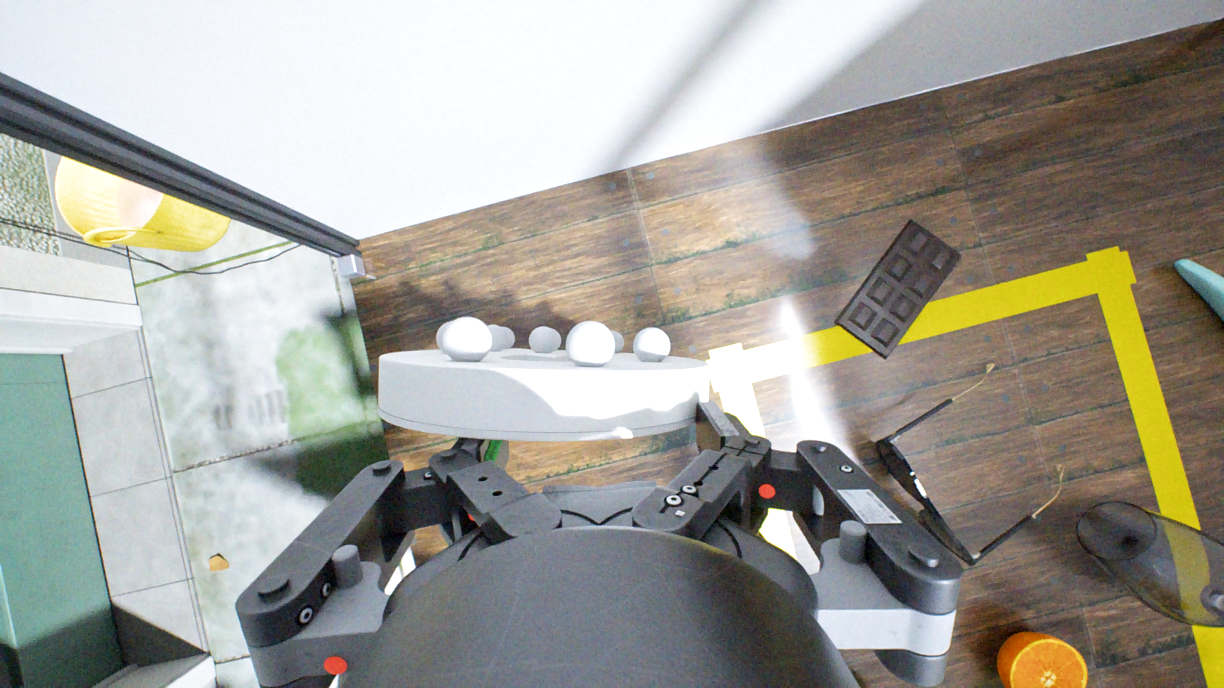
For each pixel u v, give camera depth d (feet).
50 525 3.692
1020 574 1.358
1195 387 1.353
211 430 4.002
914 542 0.278
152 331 4.059
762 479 0.423
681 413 0.545
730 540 0.295
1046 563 1.356
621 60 0.931
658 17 0.836
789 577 0.260
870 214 1.416
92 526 3.978
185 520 3.983
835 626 0.262
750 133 1.423
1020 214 1.395
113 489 4.024
